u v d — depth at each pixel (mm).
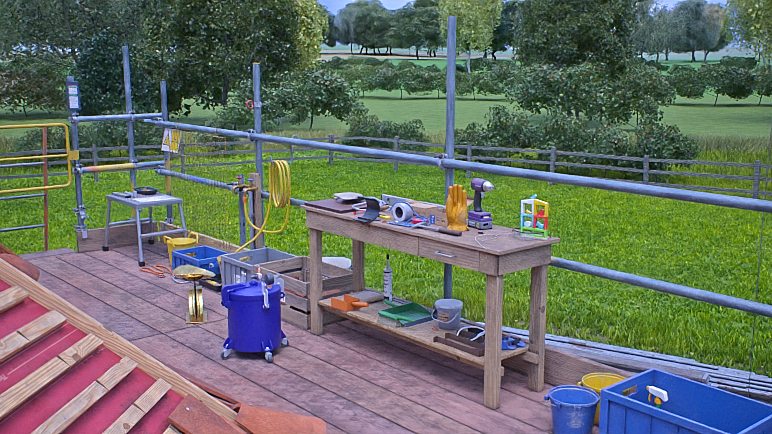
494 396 4109
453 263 4174
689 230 20440
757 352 12145
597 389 3895
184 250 6732
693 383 3747
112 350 2179
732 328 13140
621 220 21723
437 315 4647
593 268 4129
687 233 20029
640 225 20941
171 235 7591
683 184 27630
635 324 13134
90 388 1962
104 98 48302
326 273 5768
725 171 30409
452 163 4764
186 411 2139
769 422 3383
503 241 4125
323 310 5432
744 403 3580
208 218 21735
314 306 5182
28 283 2090
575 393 3926
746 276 16253
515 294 15058
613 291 15250
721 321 13500
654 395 3906
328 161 33833
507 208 23312
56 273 6662
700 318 13536
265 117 48049
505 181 28406
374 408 4133
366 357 4825
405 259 17569
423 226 4402
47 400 1871
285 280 5417
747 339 12610
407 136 34343
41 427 1758
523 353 4344
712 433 3281
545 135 29240
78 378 2002
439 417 4033
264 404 4180
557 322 13386
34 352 1957
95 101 48178
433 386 4407
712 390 3683
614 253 18066
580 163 27939
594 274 4125
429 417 4033
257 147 6407
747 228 20815
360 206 4963
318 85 49875
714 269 16784
